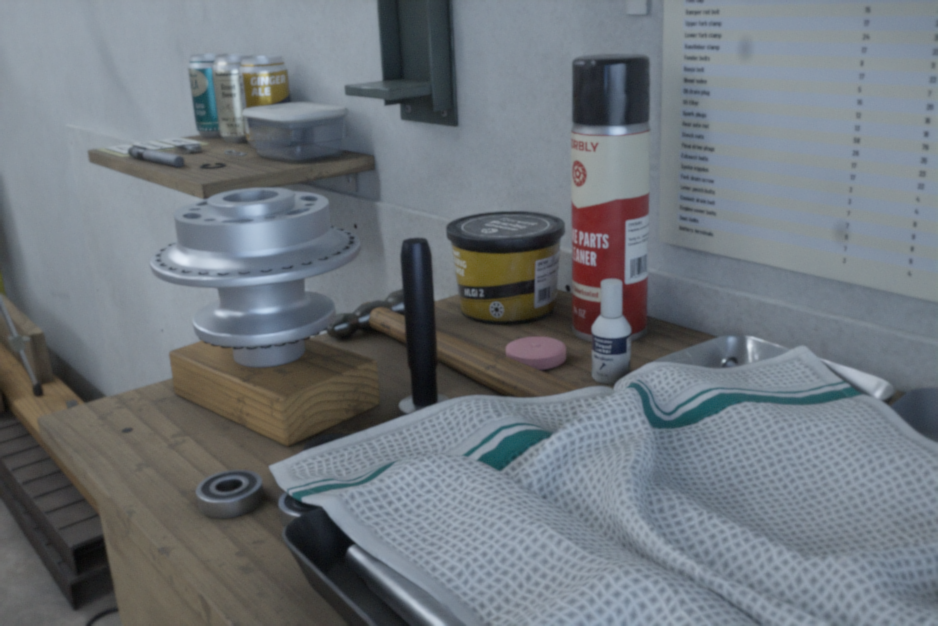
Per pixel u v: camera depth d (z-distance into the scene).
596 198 0.774
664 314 0.871
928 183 0.661
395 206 1.185
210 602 0.486
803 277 0.761
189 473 0.619
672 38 0.801
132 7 1.719
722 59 0.768
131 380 2.238
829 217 0.727
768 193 0.764
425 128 1.110
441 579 0.467
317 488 0.557
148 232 1.902
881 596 0.427
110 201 2.043
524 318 0.865
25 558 1.965
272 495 0.587
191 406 0.722
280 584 0.498
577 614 0.419
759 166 0.765
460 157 1.072
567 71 0.910
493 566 0.471
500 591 0.460
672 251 0.861
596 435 0.560
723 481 0.573
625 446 0.539
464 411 0.622
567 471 0.551
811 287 0.757
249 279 0.617
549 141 0.952
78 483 1.945
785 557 0.460
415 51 1.083
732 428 0.606
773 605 0.414
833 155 0.712
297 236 0.644
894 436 0.572
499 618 0.448
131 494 0.596
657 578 0.428
